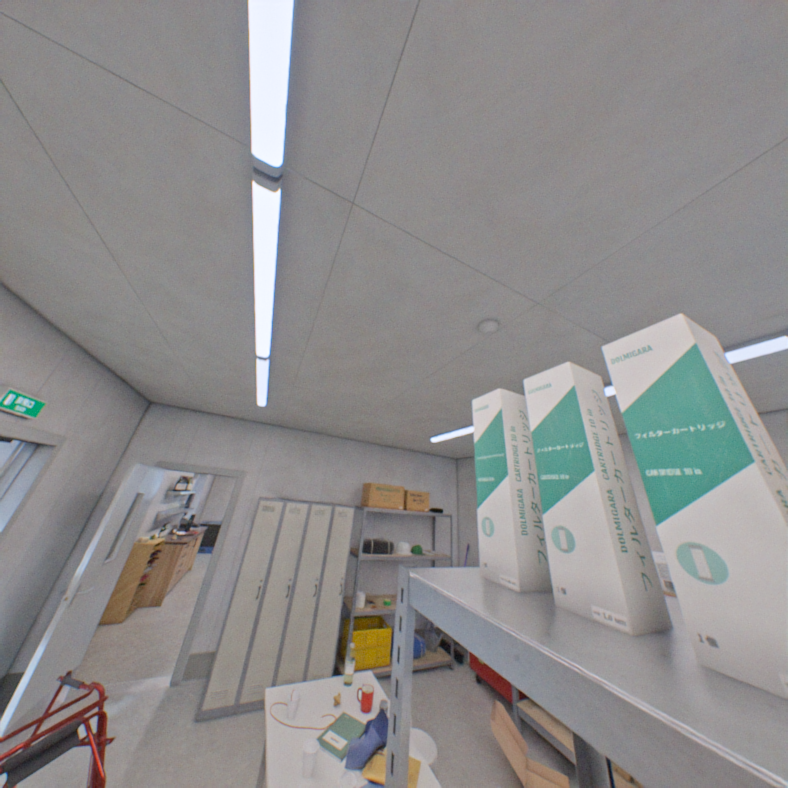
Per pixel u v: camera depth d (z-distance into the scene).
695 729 0.160
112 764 1.897
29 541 2.132
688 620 0.251
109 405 2.633
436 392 2.287
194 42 0.589
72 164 0.848
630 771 0.175
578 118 0.645
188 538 5.032
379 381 2.183
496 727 2.130
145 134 0.756
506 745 2.070
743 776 0.140
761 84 0.571
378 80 0.617
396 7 0.524
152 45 0.599
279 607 2.804
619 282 1.073
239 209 0.935
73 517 2.577
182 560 4.984
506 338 1.487
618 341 0.370
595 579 0.326
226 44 0.588
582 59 0.562
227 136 0.743
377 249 1.034
